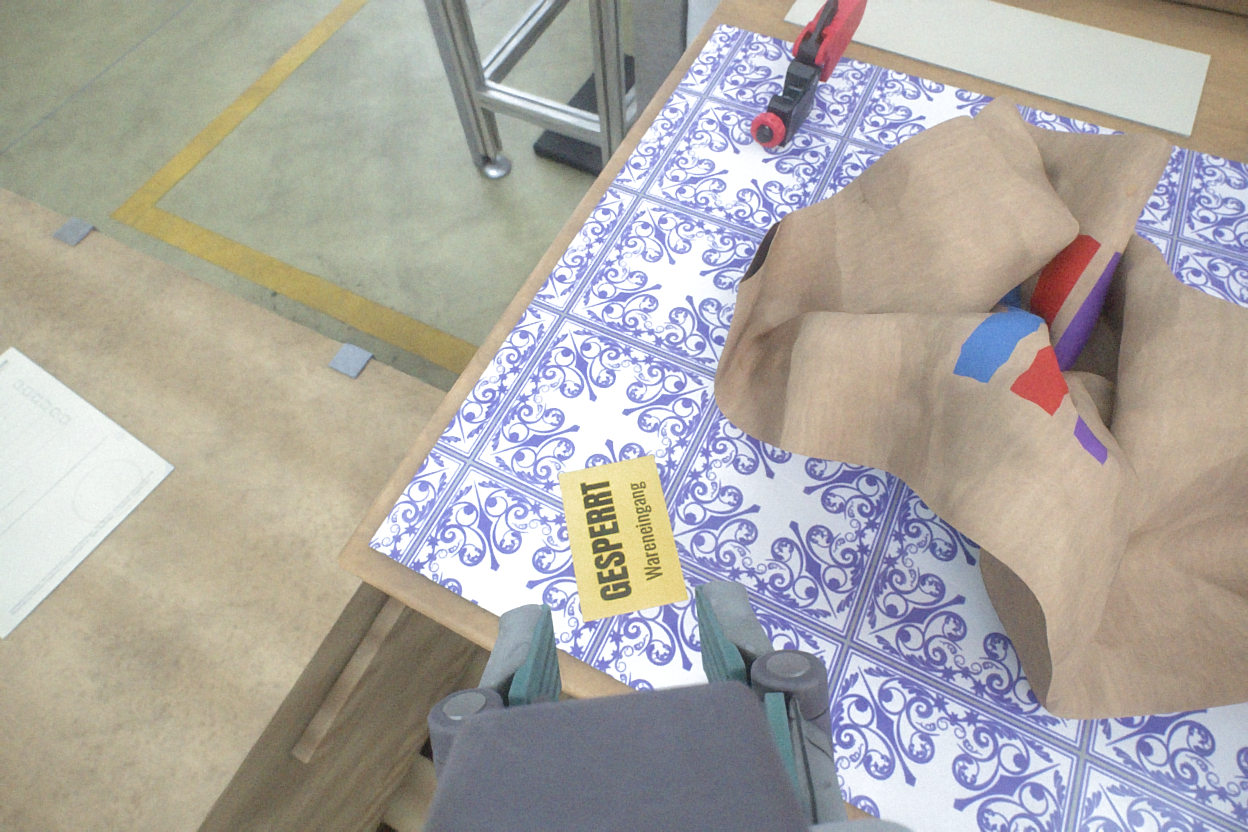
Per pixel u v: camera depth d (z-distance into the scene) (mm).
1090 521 173
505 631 167
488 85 1578
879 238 268
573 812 54
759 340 297
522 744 64
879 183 260
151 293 849
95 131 1943
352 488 718
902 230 255
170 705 625
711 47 399
